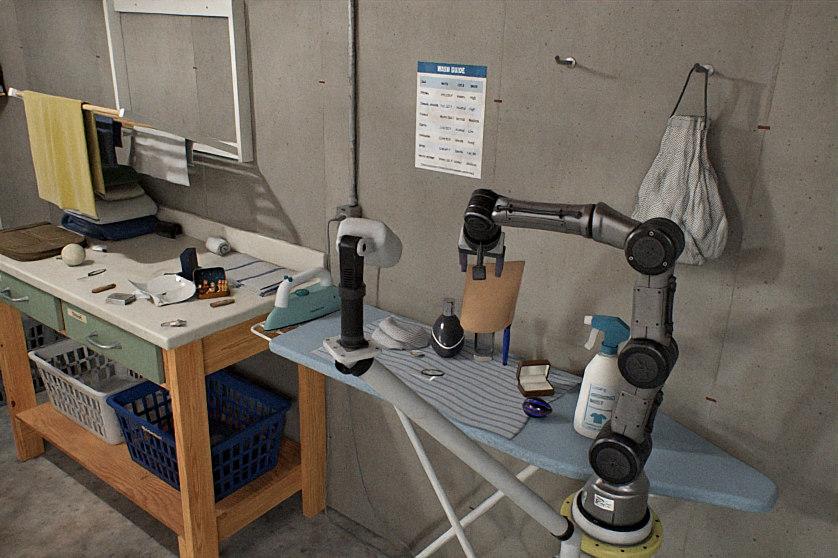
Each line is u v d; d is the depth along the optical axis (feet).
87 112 7.266
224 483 7.839
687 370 5.400
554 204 3.792
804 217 4.645
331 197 7.279
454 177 6.263
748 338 5.061
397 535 8.025
